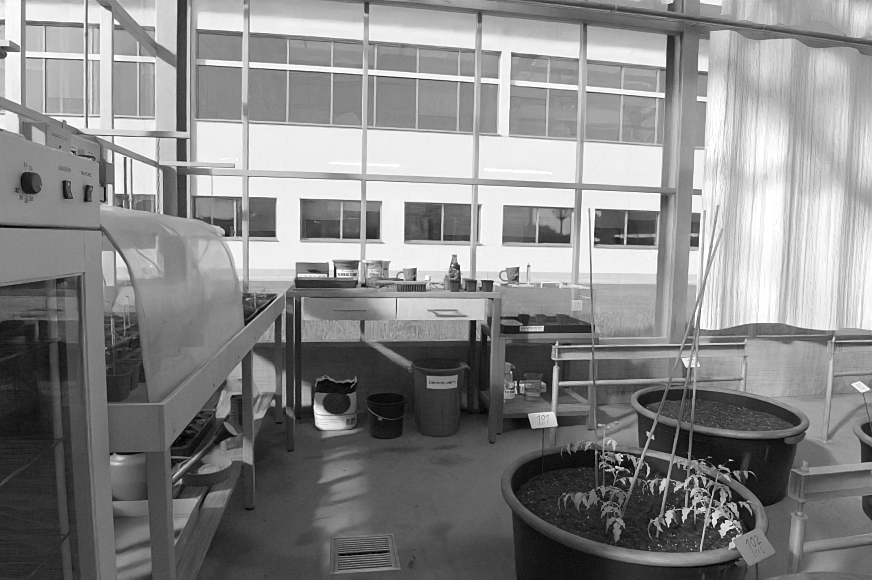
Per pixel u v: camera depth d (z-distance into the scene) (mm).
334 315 2975
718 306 3891
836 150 3959
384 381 3720
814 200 4030
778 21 3828
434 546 2090
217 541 2075
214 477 2119
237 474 2221
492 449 3104
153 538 1163
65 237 901
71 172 921
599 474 2061
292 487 2562
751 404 2930
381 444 3144
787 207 3907
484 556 2028
